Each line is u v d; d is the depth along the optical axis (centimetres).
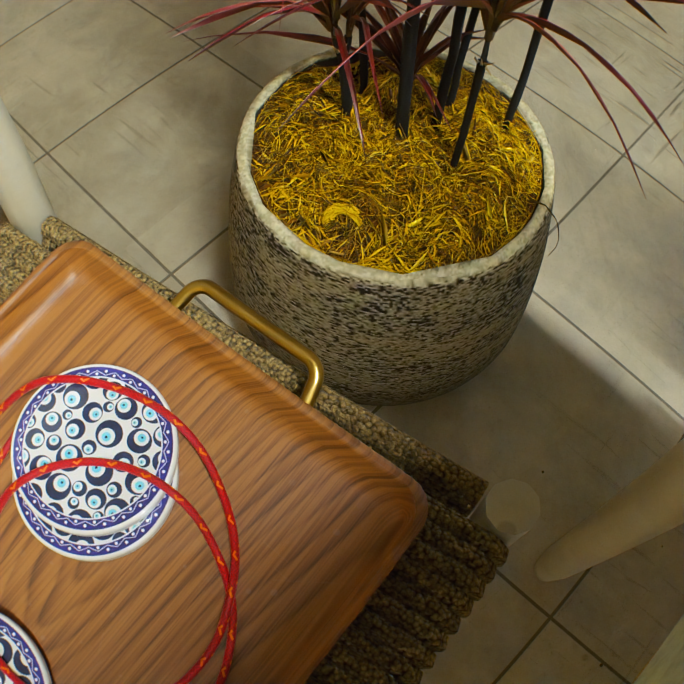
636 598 81.8
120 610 36.5
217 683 34.7
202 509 39.4
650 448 90.8
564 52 44.3
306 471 40.7
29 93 115.0
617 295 101.1
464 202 66.4
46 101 114.0
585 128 115.6
